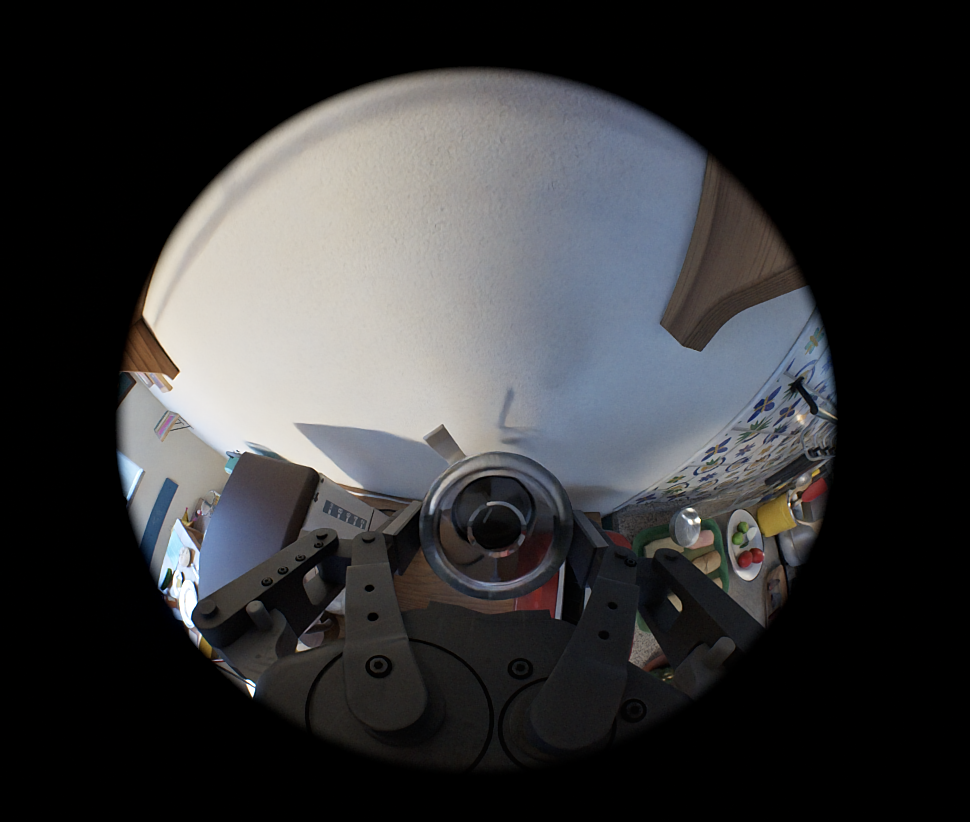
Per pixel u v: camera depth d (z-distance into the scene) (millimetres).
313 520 182
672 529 279
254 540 131
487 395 182
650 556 325
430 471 334
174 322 98
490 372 162
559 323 121
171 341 124
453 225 82
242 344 147
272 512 155
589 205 62
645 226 61
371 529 304
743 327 76
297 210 62
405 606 329
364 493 501
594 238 76
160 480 447
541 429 212
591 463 258
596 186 53
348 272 102
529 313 119
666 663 152
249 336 139
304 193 54
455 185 64
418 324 134
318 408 231
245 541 128
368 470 381
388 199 68
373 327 137
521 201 68
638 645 213
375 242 88
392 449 289
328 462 393
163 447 506
